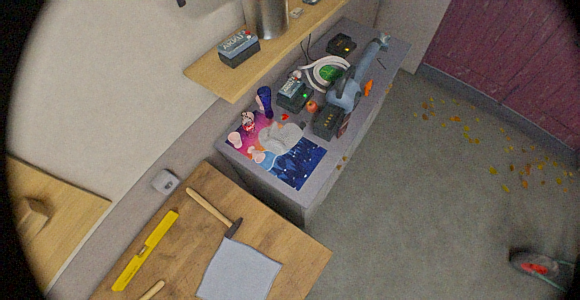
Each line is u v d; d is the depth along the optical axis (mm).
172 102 707
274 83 1205
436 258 1573
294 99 1071
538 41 1608
